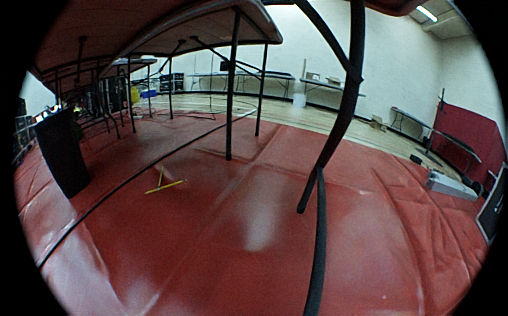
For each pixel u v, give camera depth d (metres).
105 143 0.695
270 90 4.172
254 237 0.348
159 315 0.108
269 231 0.370
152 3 0.184
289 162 0.739
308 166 0.721
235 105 2.322
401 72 2.351
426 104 2.275
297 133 1.217
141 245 0.243
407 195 0.519
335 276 0.239
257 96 4.375
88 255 0.118
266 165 0.689
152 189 0.437
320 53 3.167
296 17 2.794
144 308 0.105
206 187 0.503
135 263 0.192
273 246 0.327
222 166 0.641
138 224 0.295
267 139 1.001
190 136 0.925
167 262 0.232
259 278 0.245
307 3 0.072
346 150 1.008
